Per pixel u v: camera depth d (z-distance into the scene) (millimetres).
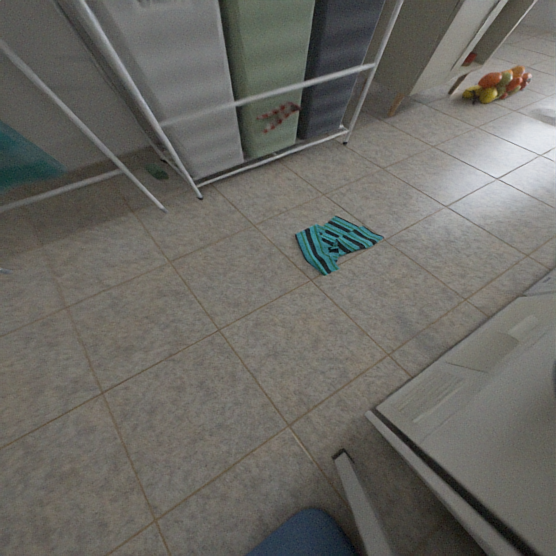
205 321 554
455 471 256
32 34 458
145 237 680
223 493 402
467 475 245
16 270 625
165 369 501
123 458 426
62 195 767
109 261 639
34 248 662
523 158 861
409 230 692
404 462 423
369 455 428
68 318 558
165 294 589
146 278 612
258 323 551
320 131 795
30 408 465
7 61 473
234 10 386
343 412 461
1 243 670
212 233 687
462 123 979
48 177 493
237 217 718
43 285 602
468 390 363
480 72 1221
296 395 476
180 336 536
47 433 445
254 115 595
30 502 397
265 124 640
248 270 624
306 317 559
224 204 746
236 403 469
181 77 434
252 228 696
